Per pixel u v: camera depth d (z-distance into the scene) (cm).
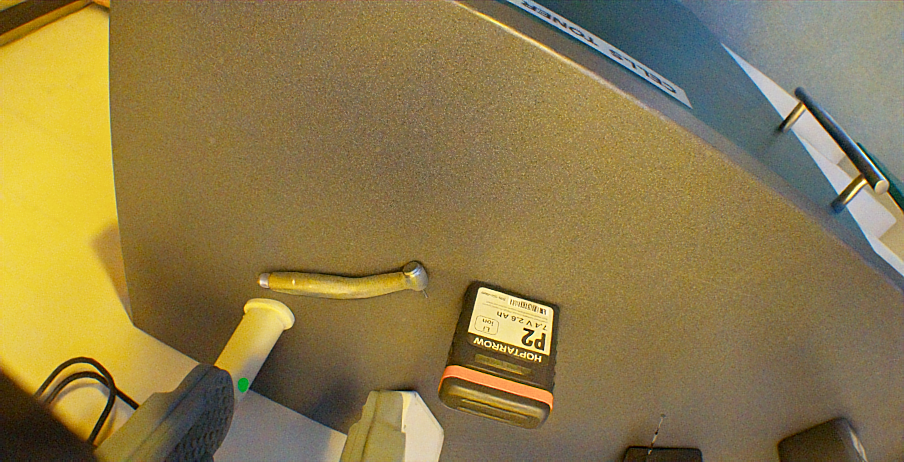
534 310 27.3
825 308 24.0
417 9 19.4
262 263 31.6
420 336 32.6
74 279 42.9
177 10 21.3
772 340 26.3
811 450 29.7
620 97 19.8
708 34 67.8
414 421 35.8
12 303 37.7
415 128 23.0
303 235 29.1
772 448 33.5
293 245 29.8
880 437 30.4
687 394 31.0
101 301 42.9
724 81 42.2
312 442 43.7
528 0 28.6
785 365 27.4
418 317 31.4
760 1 87.2
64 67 61.4
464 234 26.3
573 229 24.6
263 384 42.7
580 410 34.4
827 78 92.3
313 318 34.1
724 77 44.0
